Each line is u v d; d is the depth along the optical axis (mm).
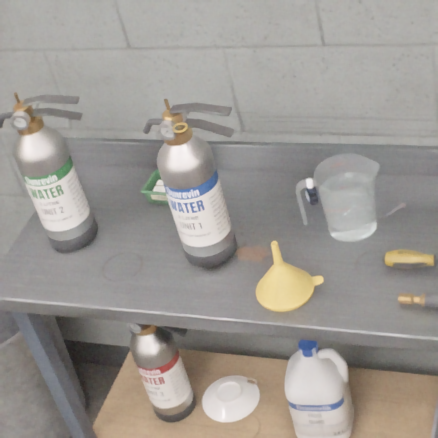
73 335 2978
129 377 2693
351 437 2391
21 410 2668
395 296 1881
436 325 1805
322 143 2182
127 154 2369
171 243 2140
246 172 2276
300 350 2260
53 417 2744
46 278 2138
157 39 2143
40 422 2723
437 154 2084
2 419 2682
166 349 2394
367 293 1903
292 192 2186
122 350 2942
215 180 1953
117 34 2167
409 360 2578
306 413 2320
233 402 2519
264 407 2516
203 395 2589
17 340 2535
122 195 2309
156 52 2168
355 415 2438
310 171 2225
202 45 2116
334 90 2086
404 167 2134
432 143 2098
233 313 1938
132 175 2362
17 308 2126
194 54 2139
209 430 2497
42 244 2232
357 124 2126
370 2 1923
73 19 2178
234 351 2784
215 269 2046
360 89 2064
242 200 2201
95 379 2991
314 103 2125
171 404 2496
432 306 1824
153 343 2383
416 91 2024
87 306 2044
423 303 1829
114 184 2349
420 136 2099
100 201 2310
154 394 2479
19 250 2233
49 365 2308
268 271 1936
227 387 2559
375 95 2062
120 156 2381
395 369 2619
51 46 2249
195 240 2010
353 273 1952
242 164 2275
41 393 2674
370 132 2130
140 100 2274
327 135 2174
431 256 1901
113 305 2028
